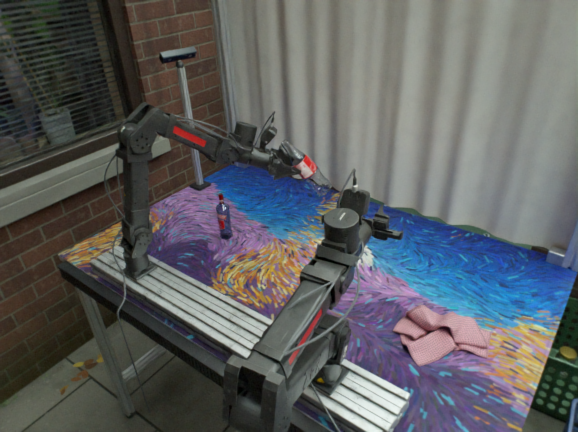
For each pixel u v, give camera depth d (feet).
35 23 5.745
